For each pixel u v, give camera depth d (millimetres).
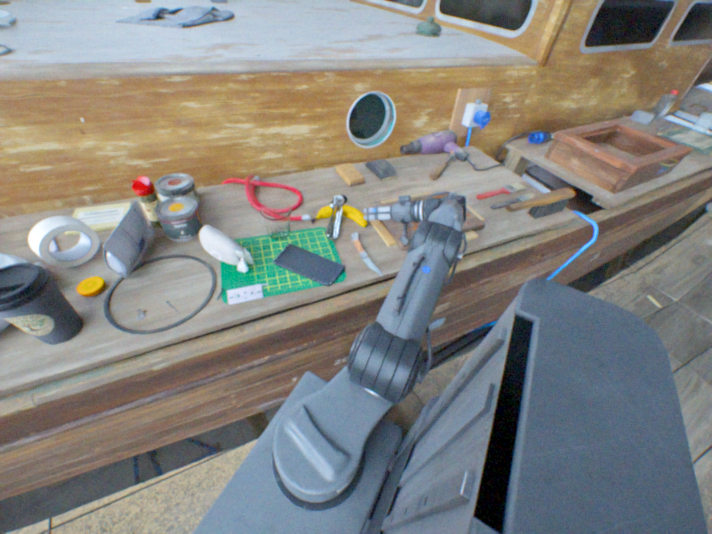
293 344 801
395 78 1138
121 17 1215
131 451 930
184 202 810
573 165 1253
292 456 400
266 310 678
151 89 888
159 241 806
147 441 898
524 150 1385
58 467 797
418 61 1162
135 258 721
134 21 1157
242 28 1232
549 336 177
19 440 621
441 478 188
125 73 849
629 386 159
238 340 667
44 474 803
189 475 1038
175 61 920
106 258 656
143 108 909
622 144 1419
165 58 921
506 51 1375
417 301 480
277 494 430
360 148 1266
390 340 442
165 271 735
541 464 131
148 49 952
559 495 123
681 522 120
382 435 493
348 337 903
